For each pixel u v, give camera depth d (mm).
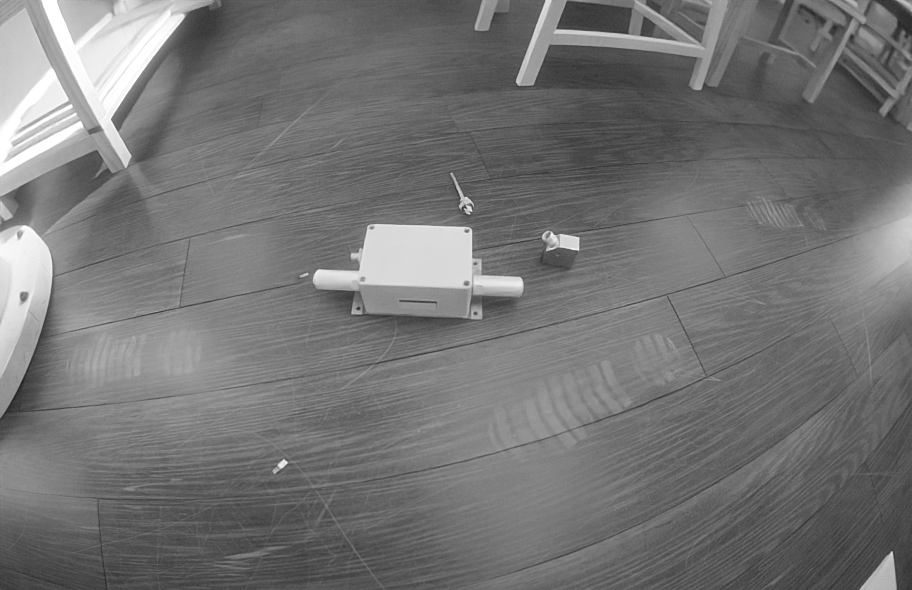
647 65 958
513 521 370
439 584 330
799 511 346
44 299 458
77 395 397
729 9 749
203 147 687
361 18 1045
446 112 747
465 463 405
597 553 348
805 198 696
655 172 682
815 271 575
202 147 688
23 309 409
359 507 373
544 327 500
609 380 461
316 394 440
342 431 418
